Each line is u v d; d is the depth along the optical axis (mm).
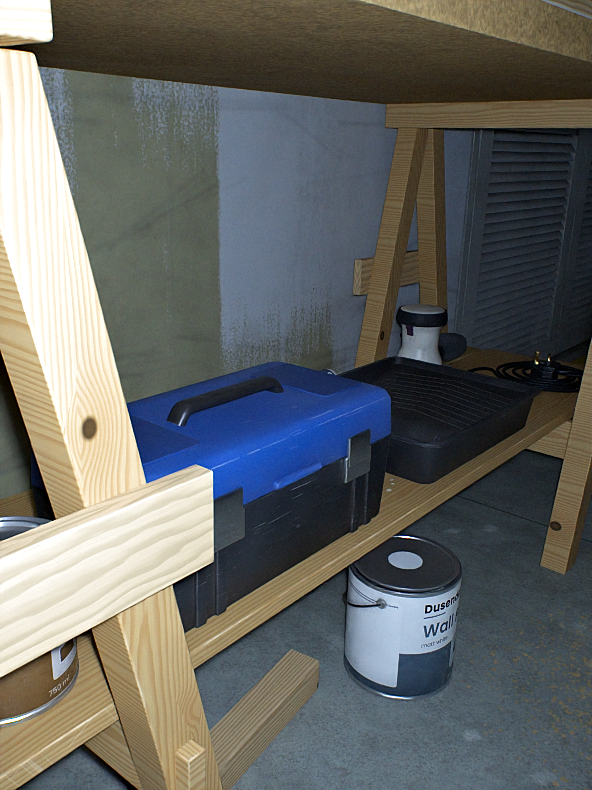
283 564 762
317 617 1140
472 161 1862
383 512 904
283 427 723
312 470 745
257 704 899
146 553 472
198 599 660
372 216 1585
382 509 912
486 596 1207
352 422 796
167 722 553
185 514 492
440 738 915
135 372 1183
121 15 539
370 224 1586
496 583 1244
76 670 612
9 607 403
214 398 745
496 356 1609
